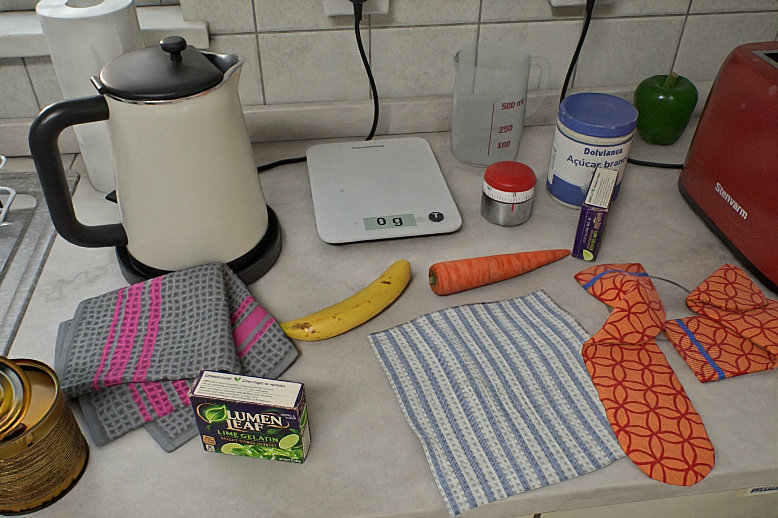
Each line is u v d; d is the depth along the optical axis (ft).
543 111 3.269
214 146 2.106
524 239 2.607
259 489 1.766
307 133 3.177
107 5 2.466
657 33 3.174
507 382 2.047
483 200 2.674
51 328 2.219
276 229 2.532
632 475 1.804
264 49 2.977
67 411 1.717
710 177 2.600
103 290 2.366
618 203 2.802
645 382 2.026
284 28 2.931
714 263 2.500
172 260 2.256
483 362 2.108
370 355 2.134
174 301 2.164
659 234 2.637
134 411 1.917
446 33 3.040
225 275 2.265
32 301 2.320
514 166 2.635
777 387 2.042
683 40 3.214
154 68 2.047
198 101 2.014
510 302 2.322
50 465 1.673
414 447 1.869
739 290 2.293
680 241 2.603
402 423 1.931
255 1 2.845
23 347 2.153
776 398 2.009
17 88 2.942
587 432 1.907
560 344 2.164
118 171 2.155
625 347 2.139
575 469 1.812
